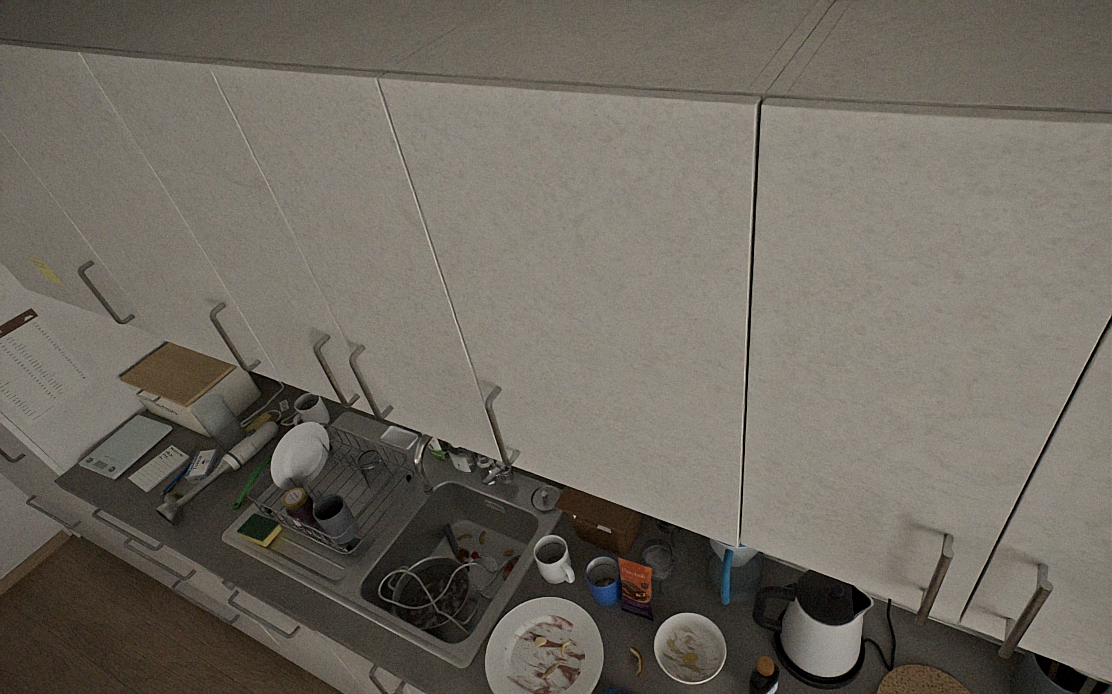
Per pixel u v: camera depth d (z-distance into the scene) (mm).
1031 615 781
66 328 2092
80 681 2655
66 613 2890
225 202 1136
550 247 833
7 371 1990
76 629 2826
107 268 1583
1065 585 786
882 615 1486
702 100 616
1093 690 1267
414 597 1862
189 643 2699
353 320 1188
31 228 1638
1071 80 535
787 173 621
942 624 1456
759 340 767
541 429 1121
